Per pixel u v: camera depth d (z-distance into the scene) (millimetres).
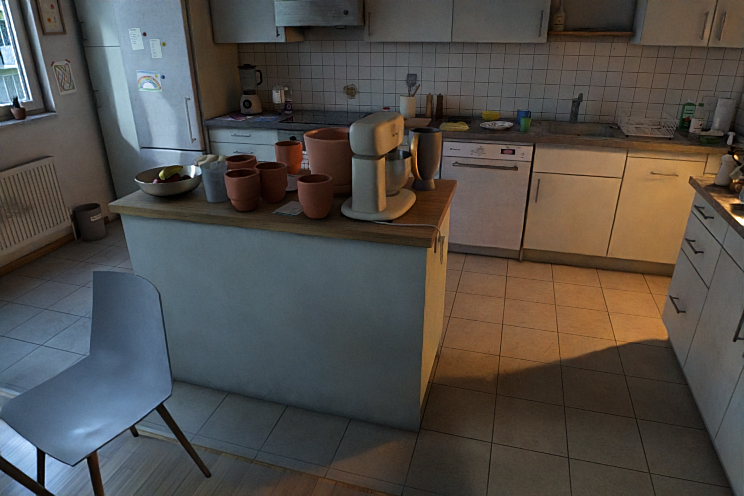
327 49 3821
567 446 1967
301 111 4008
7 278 3339
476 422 2098
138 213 1965
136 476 1852
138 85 3691
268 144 3663
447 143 3261
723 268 1914
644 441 1979
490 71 3548
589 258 3377
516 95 3562
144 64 3606
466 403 2205
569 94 3457
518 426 2073
